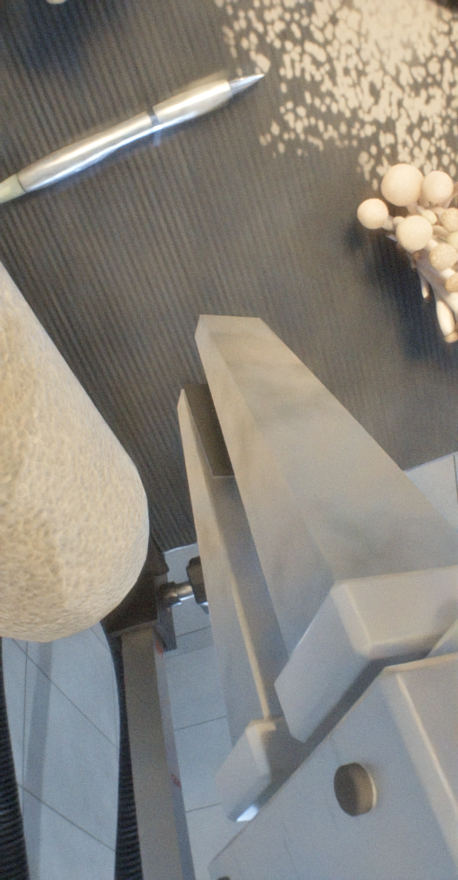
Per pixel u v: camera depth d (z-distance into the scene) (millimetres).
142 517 339
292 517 105
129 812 579
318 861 75
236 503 150
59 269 341
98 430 320
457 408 442
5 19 262
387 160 335
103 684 1095
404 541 100
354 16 287
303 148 325
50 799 745
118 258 344
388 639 77
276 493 112
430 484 1360
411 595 84
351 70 304
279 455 114
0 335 261
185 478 437
